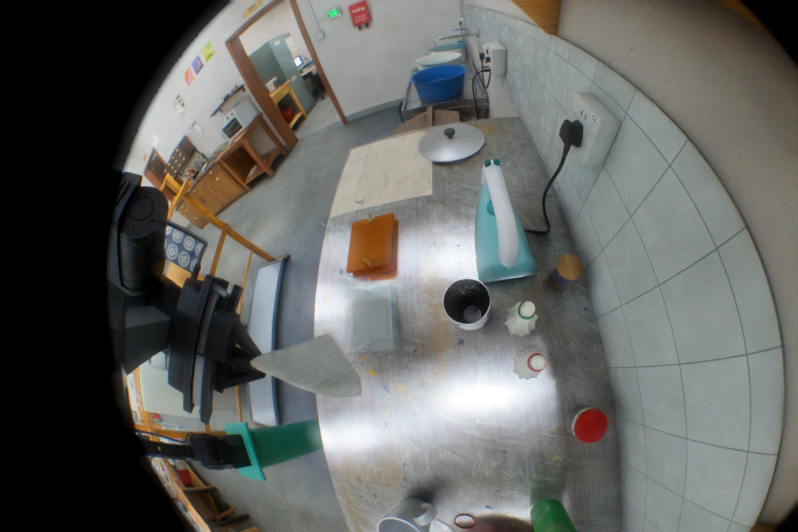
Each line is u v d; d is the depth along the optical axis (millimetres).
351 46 1247
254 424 970
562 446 341
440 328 424
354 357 406
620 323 333
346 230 512
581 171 371
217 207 1773
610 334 369
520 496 308
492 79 921
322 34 937
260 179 2000
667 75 120
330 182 1764
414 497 308
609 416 354
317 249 1505
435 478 325
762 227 86
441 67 1161
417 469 331
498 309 434
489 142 602
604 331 391
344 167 603
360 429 356
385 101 2068
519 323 374
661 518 152
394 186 551
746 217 101
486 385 387
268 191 1862
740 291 115
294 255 1502
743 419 92
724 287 134
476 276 458
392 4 930
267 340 1202
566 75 298
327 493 882
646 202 228
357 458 333
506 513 294
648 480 217
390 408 373
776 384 64
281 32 1130
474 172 557
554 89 362
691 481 131
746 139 74
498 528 280
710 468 111
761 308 91
